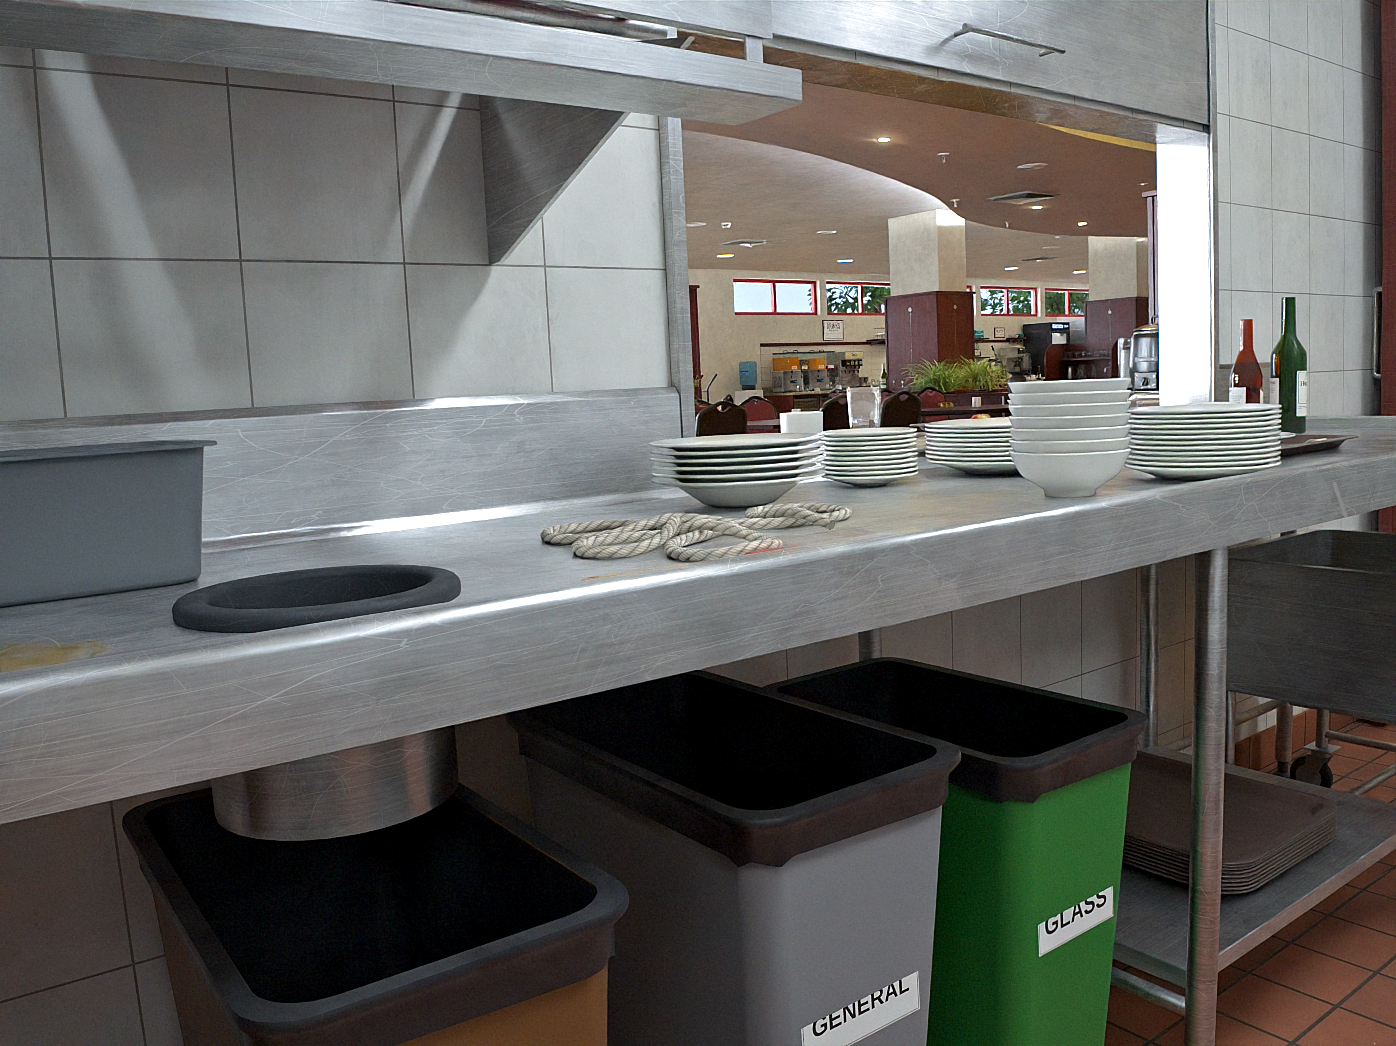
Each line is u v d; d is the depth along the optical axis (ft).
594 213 5.072
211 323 4.132
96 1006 4.038
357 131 4.404
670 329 5.340
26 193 3.735
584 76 2.911
